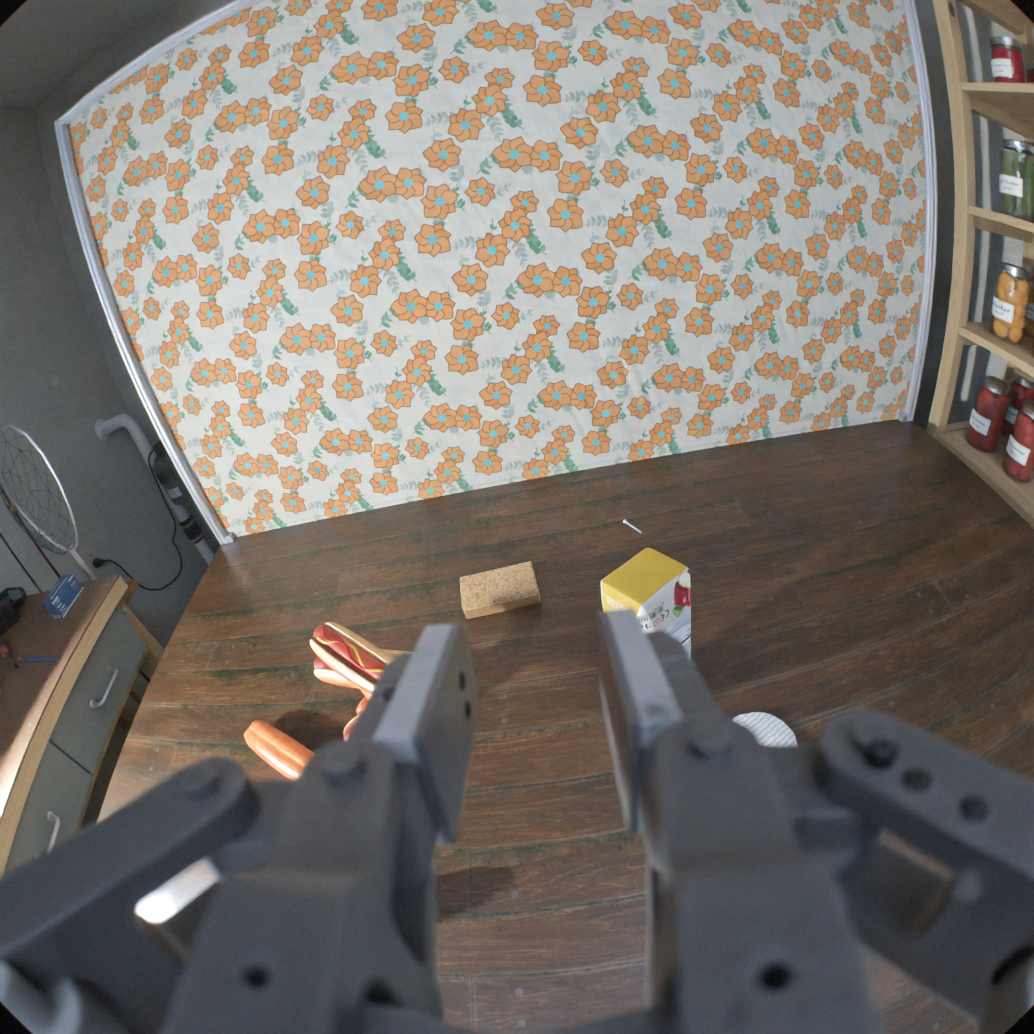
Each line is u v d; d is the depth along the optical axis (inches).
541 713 21.29
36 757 17.98
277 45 16.94
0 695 21.19
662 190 24.80
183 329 27.48
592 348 31.16
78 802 20.39
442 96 20.78
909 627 19.66
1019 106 12.39
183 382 29.84
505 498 35.67
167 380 29.53
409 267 27.17
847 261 26.98
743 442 36.09
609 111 21.72
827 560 24.78
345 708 23.08
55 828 16.56
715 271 28.00
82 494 46.70
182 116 18.42
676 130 22.34
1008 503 26.14
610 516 31.83
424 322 29.42
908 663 18.15
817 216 25.17
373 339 29.79
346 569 32.33
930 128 18.74
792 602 23.15
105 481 51.51
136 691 49.75
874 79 17.77
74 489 45.26
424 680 2.75
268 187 22.83
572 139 22.85
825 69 18.19
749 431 35.52
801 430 35.61
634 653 2.79
